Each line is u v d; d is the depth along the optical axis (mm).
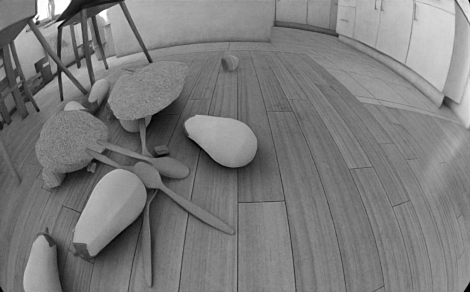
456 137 350
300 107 451
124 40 1116
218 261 187
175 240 207
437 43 403
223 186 276
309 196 255
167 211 240
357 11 1236
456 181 193
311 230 212
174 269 175
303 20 2346
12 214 144
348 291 132
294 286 155
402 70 925
